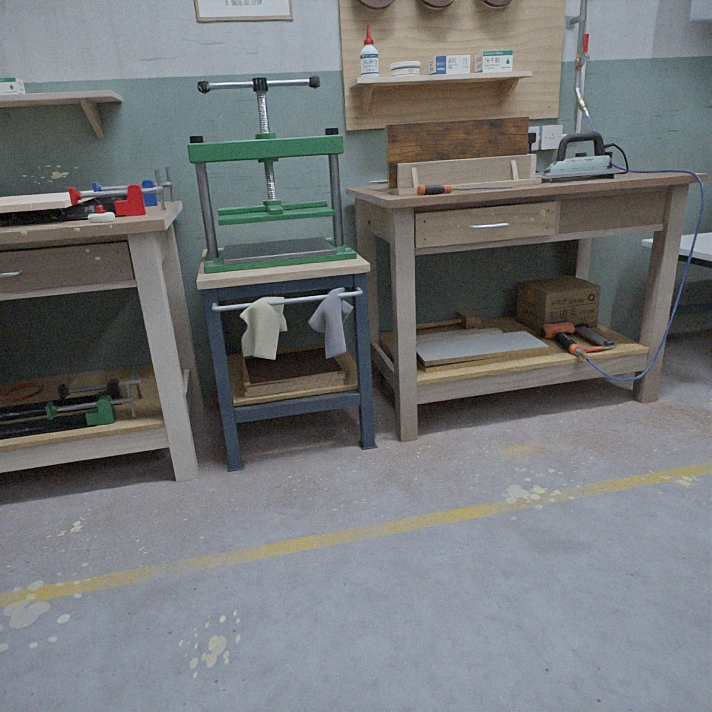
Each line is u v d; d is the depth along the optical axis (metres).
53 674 1.102
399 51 1.974
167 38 1.831
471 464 1.721
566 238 1.759
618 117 2.243
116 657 1.131
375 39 1.945
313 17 1.898
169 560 1.393
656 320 1.916
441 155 1.672
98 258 1.458
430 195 1.589
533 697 0.998
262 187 2.051
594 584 1.237
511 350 1.911
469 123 1.657
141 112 1.888
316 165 2.064
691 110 2.298
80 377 2.040
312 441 1.914
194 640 1.159
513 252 2.348
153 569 1.366
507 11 2.004
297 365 1.866
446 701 1.001
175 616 1.223
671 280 1.873
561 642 1.102
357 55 1.950
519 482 1.617
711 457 1.679
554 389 2.187
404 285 1.681
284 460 1.808
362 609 1.210
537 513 1.480
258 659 1.107
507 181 1.689
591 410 2.005
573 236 1.762
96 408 1.776
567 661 1.062
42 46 1.769
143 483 1.730
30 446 1.595
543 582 1.252
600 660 1.060
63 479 1.779
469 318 2.221
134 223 1.409
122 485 1.726
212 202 2.033
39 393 1.921
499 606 1.195
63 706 1.036
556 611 1.174
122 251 1.465
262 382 1.747
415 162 1.663
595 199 1.737
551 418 1.967
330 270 1.607
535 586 1.242
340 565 1.341
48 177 1.896
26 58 1.770
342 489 1.636
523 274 2.393
